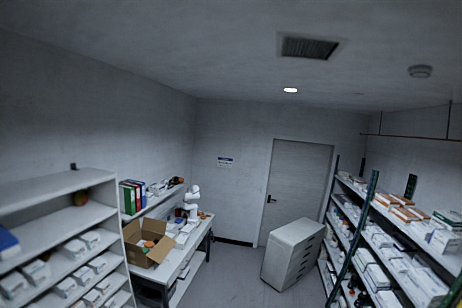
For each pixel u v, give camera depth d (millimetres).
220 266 2609
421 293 704
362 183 1986
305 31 661
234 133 3020
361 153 2715
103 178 1006
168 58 1136
